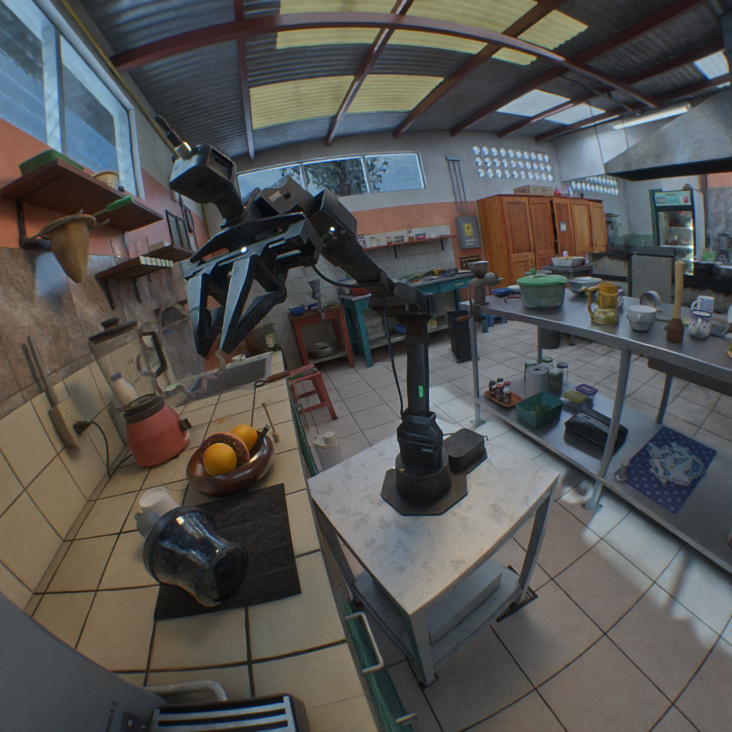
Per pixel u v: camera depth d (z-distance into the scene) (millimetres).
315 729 158
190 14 792
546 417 1545
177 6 707
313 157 3373
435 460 622
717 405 1345
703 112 1018
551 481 588
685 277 1708
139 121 1252
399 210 3908
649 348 746
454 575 448
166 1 656
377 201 3787
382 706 292
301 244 232
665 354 689
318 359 3685
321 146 3353
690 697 294
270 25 964
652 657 449
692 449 955
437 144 3754
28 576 271
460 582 460
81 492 526
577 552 974
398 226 3971
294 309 3554
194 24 879
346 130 3214
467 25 1208
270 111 2256
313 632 270
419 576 463
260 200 264
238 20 901
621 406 942
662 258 1896
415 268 4219
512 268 4040
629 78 1641
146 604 296
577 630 668
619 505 1095
